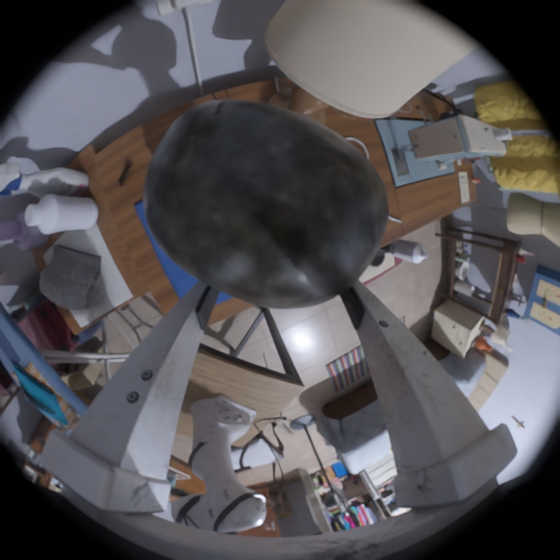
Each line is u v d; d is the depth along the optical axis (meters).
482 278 1.219
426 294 1.662
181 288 0.368
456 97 0.402
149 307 1.097
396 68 0.074
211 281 0.054
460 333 1.341
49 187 0.172
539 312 0.533
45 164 0.180
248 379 0.515
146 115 0.293
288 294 0.051
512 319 0.907
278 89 0.271
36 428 0.472
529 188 0.260
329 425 1.489
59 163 0.219
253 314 1.276
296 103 0.231
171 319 0.064
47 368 0.249
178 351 0.057
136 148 0.259
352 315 0.081
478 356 1.283
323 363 1.580
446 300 1.677
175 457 1.705
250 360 1.394
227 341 1.298
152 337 0.055
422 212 0.445
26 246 0.203
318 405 1.802
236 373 0.499
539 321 0.533
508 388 0.901
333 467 2.536
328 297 0.059
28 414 0.478
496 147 0.185
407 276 1.503
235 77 0.294
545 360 0.472
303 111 0.248
